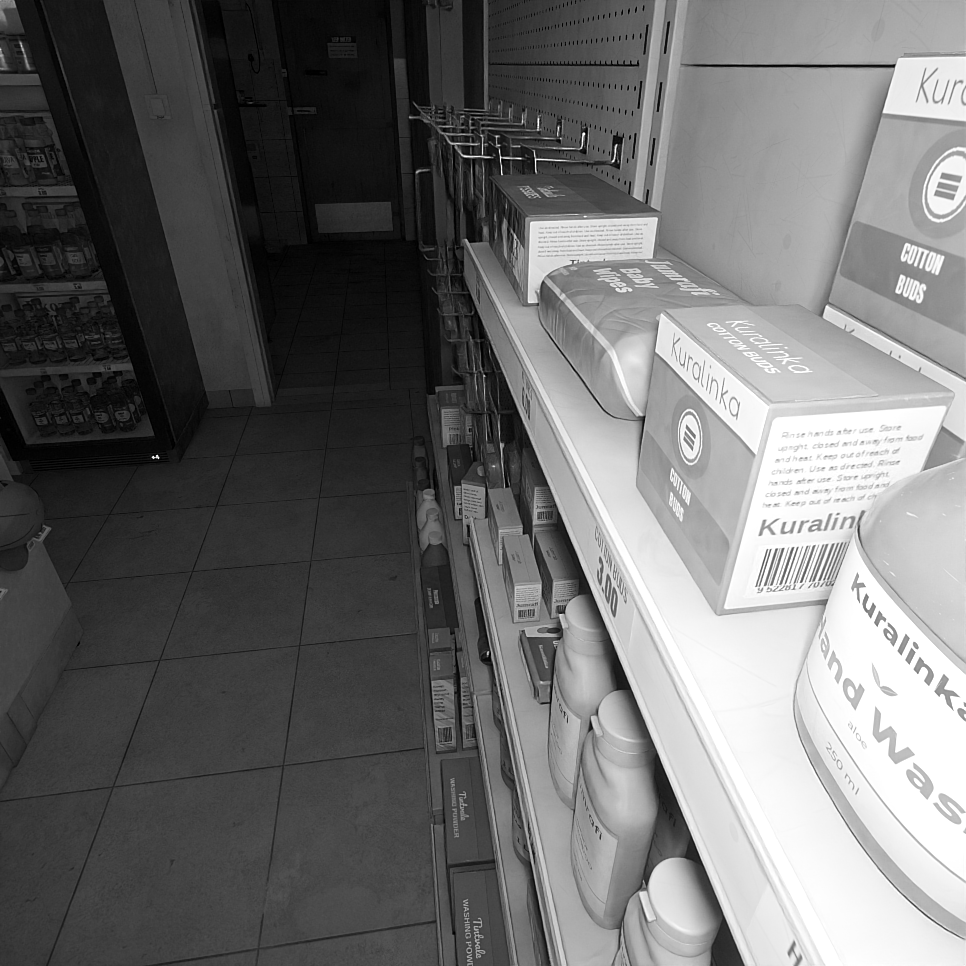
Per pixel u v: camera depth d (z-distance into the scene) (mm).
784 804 177
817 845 168
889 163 231
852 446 202
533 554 777
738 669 216
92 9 2306
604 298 388
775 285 511
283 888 1382
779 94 487
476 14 2215
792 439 198
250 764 1626
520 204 543
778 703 205
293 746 1668
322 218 6223
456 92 2711
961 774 133
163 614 2073
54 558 2314
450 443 1949
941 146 208
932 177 212
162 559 2304
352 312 4586
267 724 1724
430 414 2144
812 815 175
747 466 206
